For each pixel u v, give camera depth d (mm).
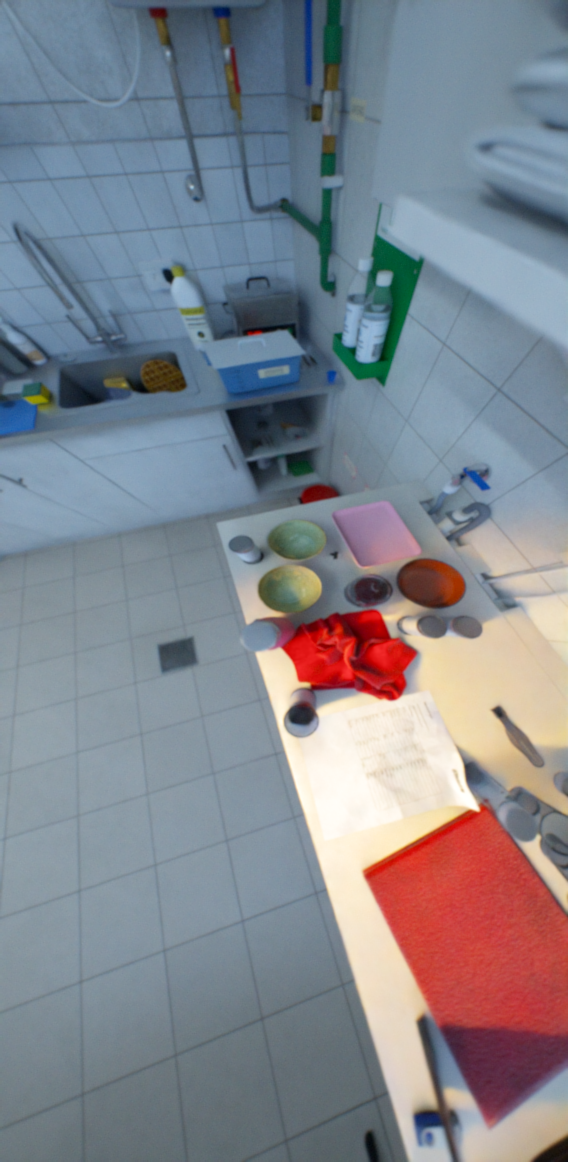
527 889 368
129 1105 769
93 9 494
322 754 443
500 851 384
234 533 637
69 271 798
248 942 905
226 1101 772
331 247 685
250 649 320
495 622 540
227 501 1532
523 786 424
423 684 490
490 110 222
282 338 838
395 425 726
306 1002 849
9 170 621
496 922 354
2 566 1540
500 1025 318
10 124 574
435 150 272
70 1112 765
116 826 1038
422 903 362
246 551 495
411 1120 295
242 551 493
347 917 363
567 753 443
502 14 196
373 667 484
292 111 622
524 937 348
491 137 146
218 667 1293
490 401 443
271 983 866
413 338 546
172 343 1015
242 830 1031
